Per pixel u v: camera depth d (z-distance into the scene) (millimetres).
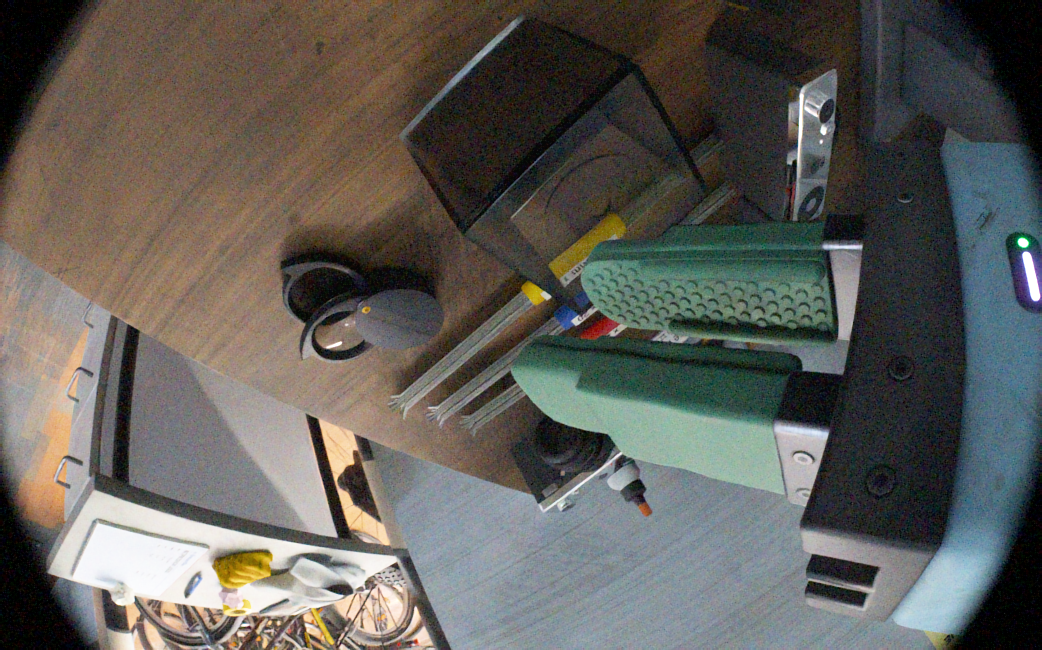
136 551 427
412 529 678
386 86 174
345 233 213
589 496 590
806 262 90
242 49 134
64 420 1023
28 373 854
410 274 246
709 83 240
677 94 239
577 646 499
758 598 436
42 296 777
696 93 244
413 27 160
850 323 97
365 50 159
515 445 434
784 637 397
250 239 190
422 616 653
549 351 115
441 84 184
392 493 723
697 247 112
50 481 1113
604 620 503
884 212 72
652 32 204
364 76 166
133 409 586
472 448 408
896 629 329
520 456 427
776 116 206
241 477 735
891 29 236
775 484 83
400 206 218
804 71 180
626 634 483
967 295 50
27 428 939
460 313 286
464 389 329
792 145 208
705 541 499
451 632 573
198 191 162
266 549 564
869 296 63
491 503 645
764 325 112
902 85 285
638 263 124
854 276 87
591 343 110
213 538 490
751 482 89
